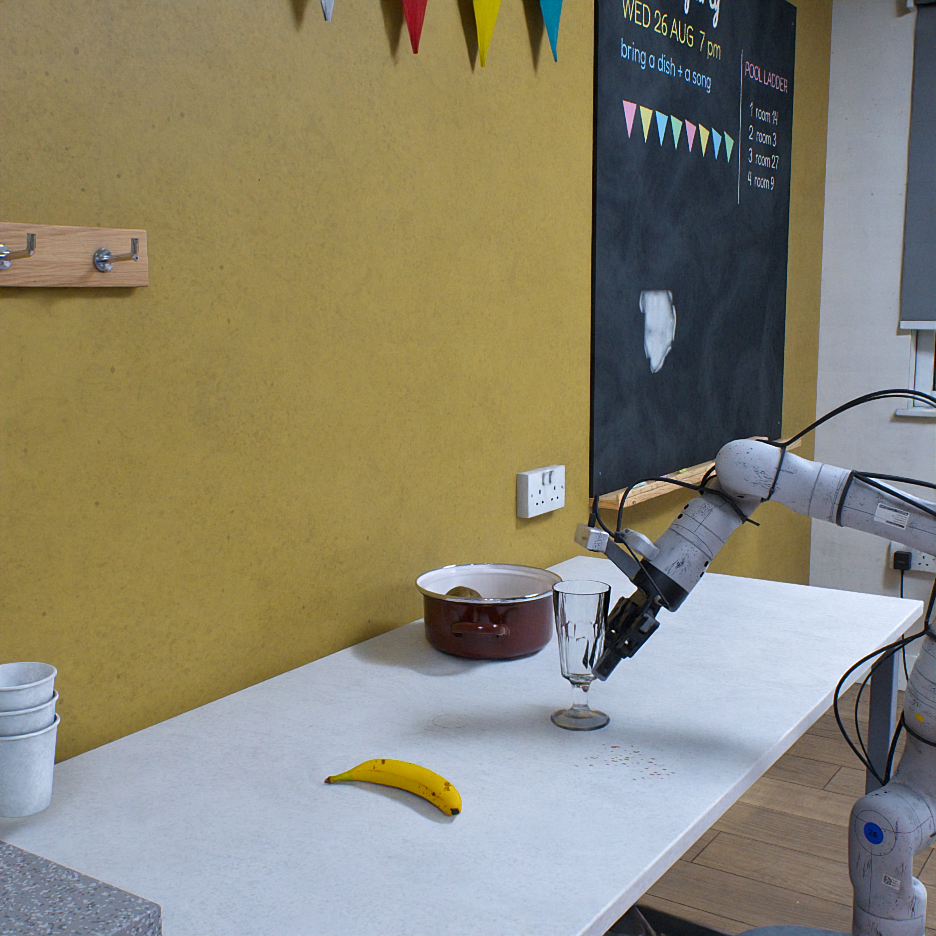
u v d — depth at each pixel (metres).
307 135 1.697
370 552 1.902
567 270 2.378
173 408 1.524
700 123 2.854
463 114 2.024
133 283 1.430
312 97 1.699
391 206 1.876
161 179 1.477
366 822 1.230
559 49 2.280
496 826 1.220
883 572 3.815
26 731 1.168
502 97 2.123
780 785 3.088
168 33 1.468
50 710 1.190
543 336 2.317
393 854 1.160
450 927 1.026
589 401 2.505
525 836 1.197
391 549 1.950
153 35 1.448
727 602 2.095
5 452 1.321
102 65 1.389
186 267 1.524
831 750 3.322
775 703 1.580
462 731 1.485
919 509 1.391
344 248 1.787
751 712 1.546
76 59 1.358
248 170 1.603
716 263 3.011
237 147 1.583
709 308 2.996
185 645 1.576
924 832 1.510
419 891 1.088
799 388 3.700
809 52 3.522
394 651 1.818
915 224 3.607
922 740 1.480
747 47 3.071
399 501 1.958
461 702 1.590
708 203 2.935
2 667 1.221
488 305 2.140
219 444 1.599
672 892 2.541
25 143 1.310
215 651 1.624
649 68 2.594
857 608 2.051
